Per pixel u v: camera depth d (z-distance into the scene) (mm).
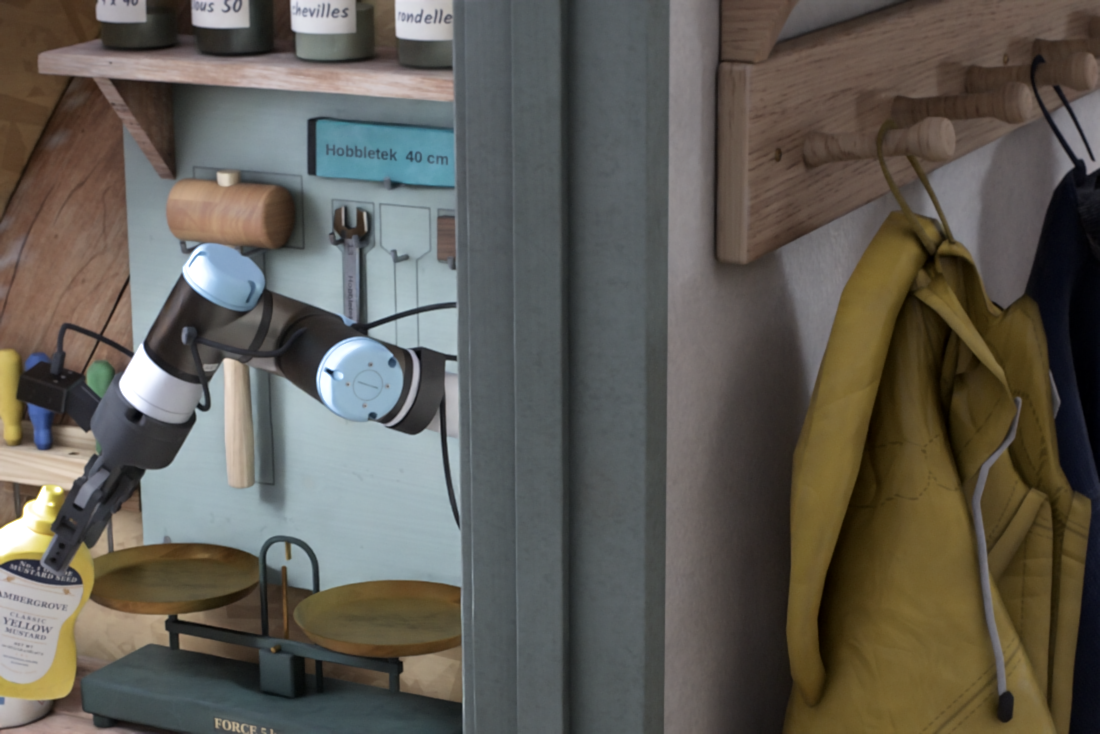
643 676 1544
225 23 2540
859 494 1582
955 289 1621
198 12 2550
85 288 2853
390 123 2611
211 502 2837
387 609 2718
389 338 2688
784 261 1645
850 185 1665
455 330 2653
